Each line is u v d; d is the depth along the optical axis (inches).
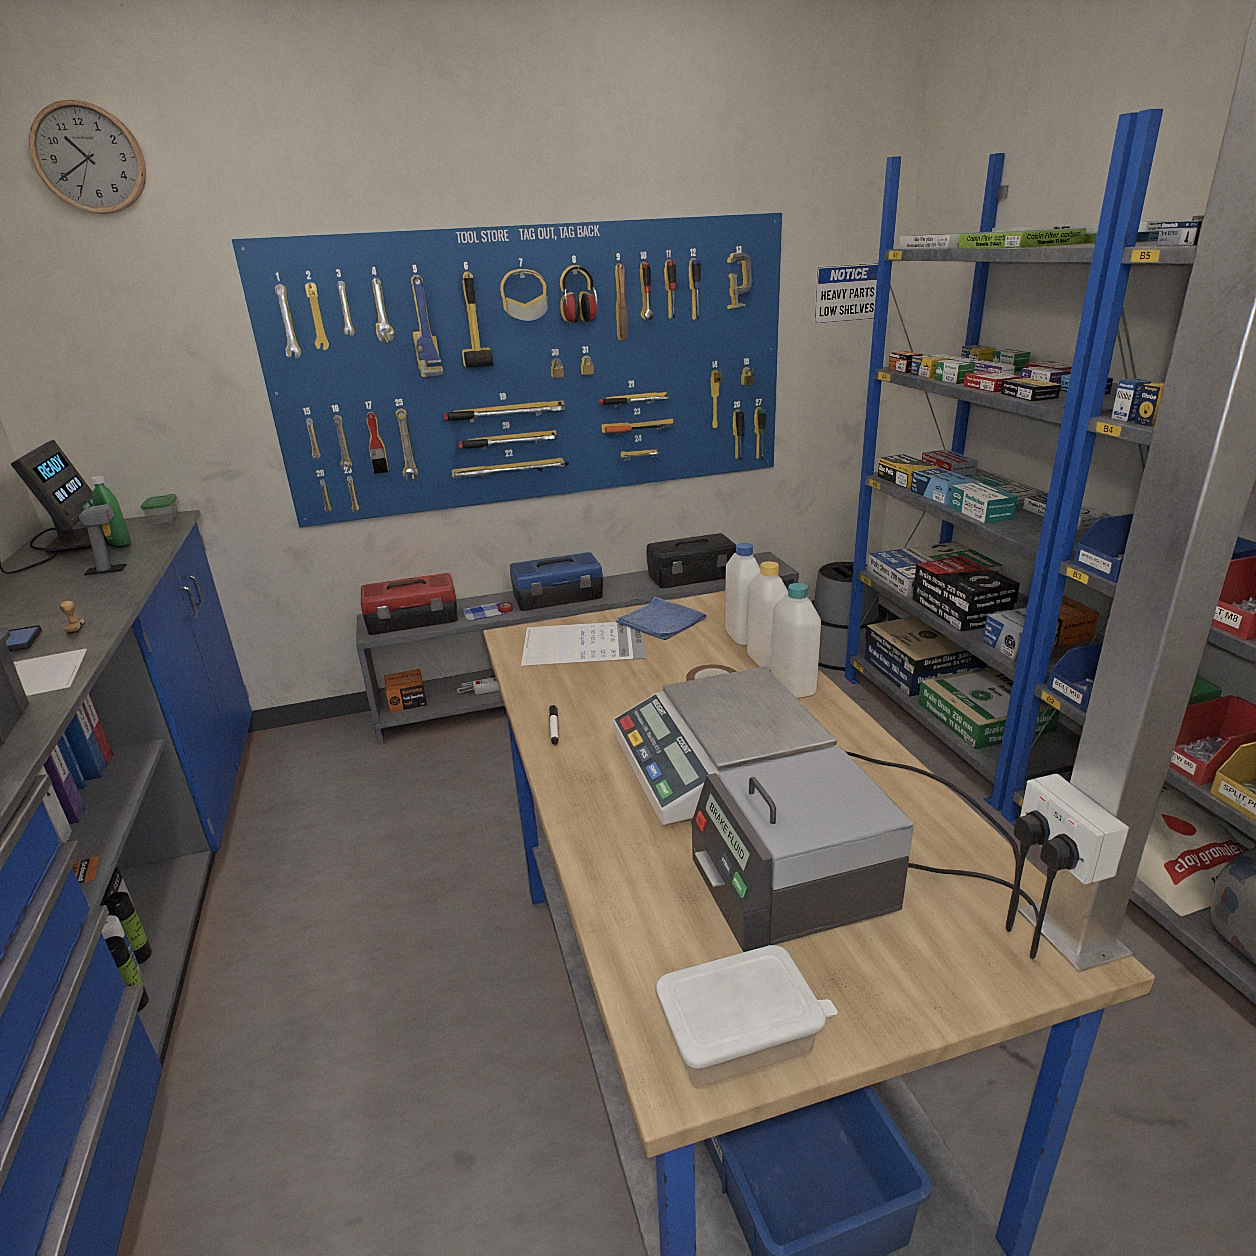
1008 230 102.57
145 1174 70.09
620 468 133.29
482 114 108.26
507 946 90.96
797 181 123.12
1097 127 96.06
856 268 131.20
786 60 115.85
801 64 116.61
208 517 119.38
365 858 105.36
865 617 137.44
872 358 117.85
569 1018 82.12
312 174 105.74
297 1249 64.21
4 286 101.60
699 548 134.55
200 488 117.46
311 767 124.76
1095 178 97.45
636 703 68.37
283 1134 72.70
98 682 89.55
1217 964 79.13
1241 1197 64.26
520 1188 67.54
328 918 96.14
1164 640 34.48
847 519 150.44
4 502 104.36
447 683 138.61
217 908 98.52
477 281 115.80
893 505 149.19
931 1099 72.68
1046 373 98.18
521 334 120.40
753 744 54.88
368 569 129.21
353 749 128.72
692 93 114.23
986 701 116.14
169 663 95.80
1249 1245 61.26
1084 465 85.29
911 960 43.10
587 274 118.36
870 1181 58.44
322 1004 85.12
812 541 150.28
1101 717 38.38
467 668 141.24
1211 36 81.99
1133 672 36.20
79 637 79.31
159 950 87.34
